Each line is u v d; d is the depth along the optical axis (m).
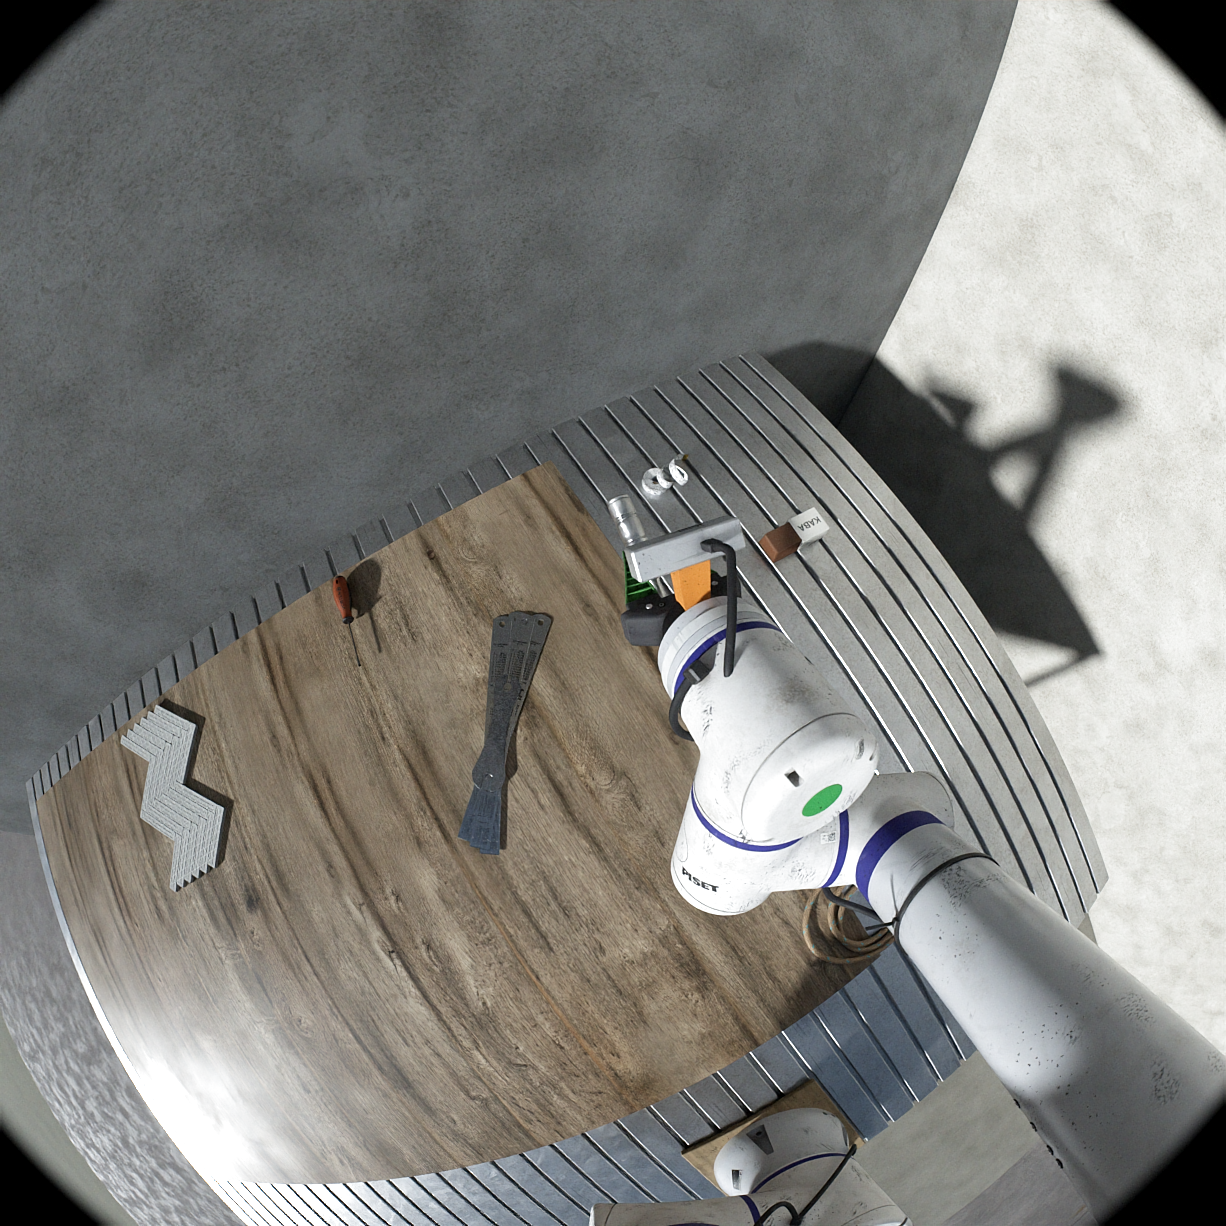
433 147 0.376
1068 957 0.128
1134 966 0.832
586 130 0.435
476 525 0.752
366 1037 0.474
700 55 0.357
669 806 0.612
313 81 0.226
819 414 0.851
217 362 0.449
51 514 0.393
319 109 0.262
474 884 0.571
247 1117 0.368
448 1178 0.375
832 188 0.663
